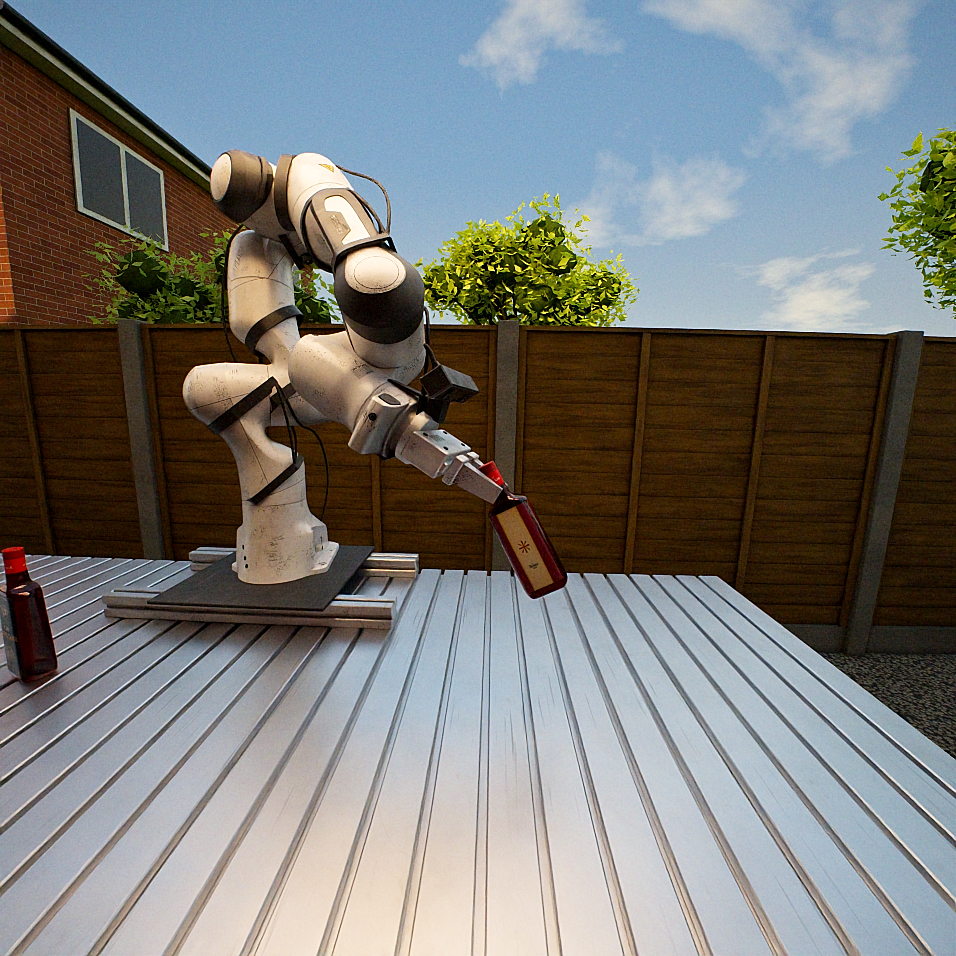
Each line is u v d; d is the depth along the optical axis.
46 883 0.293
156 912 0.281
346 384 0.486
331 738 0.447
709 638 0.669
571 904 0.296
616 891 0.314
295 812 0.362
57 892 0.288
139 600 0.673
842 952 0.265
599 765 0.420
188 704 0.495
